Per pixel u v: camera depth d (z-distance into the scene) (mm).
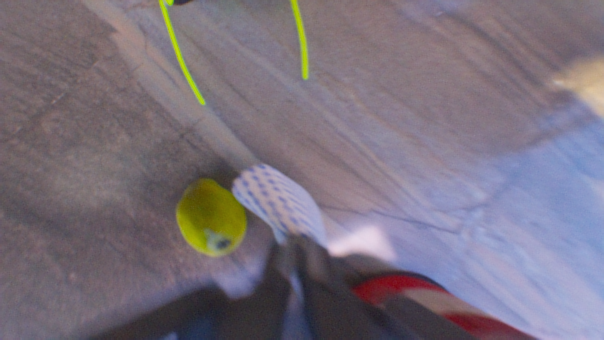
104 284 257
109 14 298
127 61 292
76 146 274
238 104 295
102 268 259
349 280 277
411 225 291
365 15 325
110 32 295
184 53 298
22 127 272
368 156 299
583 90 335
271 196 131
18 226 258
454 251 291
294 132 295
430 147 306
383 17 327
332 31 318
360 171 295
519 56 335
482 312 189
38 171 267
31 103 276
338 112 303
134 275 260
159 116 286
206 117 290
